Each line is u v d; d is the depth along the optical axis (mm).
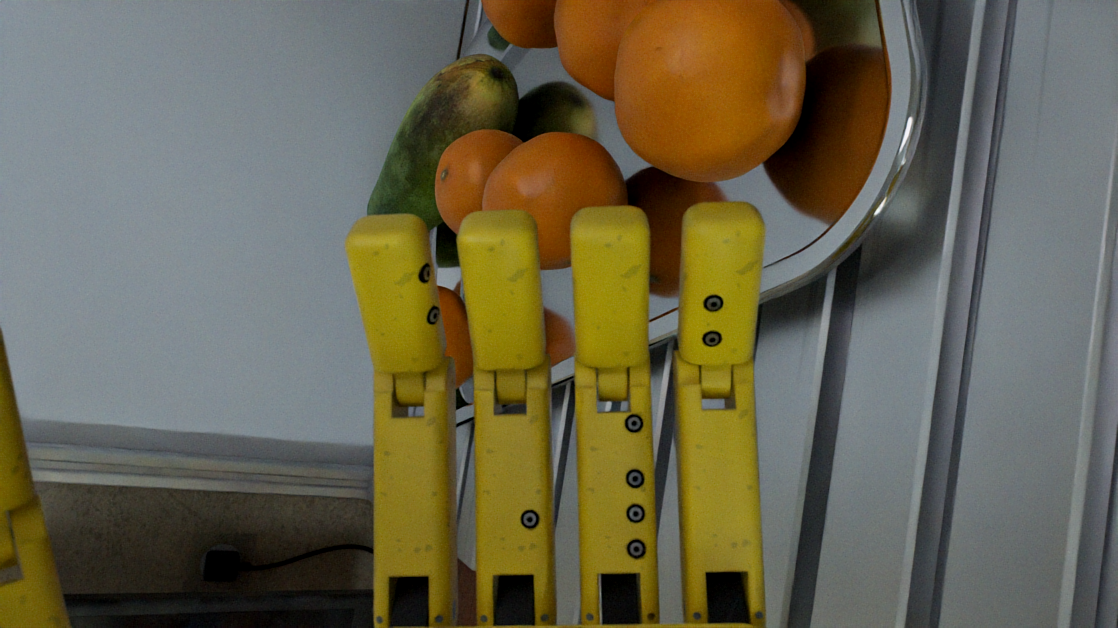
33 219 454
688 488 145
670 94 210
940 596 176
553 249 299
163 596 753
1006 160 179
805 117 238
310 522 1039
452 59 574
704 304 136
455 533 154
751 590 142
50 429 461
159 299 486
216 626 769
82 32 463
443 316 398
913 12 190
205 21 495
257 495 1006
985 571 167
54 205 459
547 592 144
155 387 486
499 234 131
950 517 177
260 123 512
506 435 147
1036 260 169
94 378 471
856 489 200
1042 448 161
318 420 534
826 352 219
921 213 197
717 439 145
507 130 431
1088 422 155
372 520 1078
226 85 502
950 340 189
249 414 513
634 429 145
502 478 146
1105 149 160
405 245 132
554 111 404
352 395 545
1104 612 157
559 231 294
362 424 549
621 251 131
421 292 137
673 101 211
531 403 147
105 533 926
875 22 220
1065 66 170
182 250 492
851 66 225
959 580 172
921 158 199
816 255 202
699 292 135
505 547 145
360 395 548
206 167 497
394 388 151
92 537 920
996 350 173
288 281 523
